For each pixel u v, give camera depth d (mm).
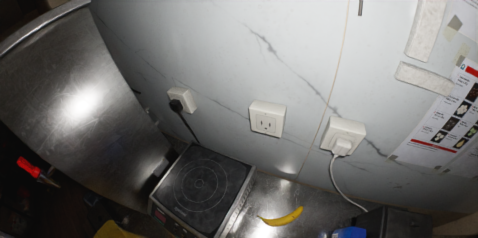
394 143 235
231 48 294
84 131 292
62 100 227
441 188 187
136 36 394
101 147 343
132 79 629
